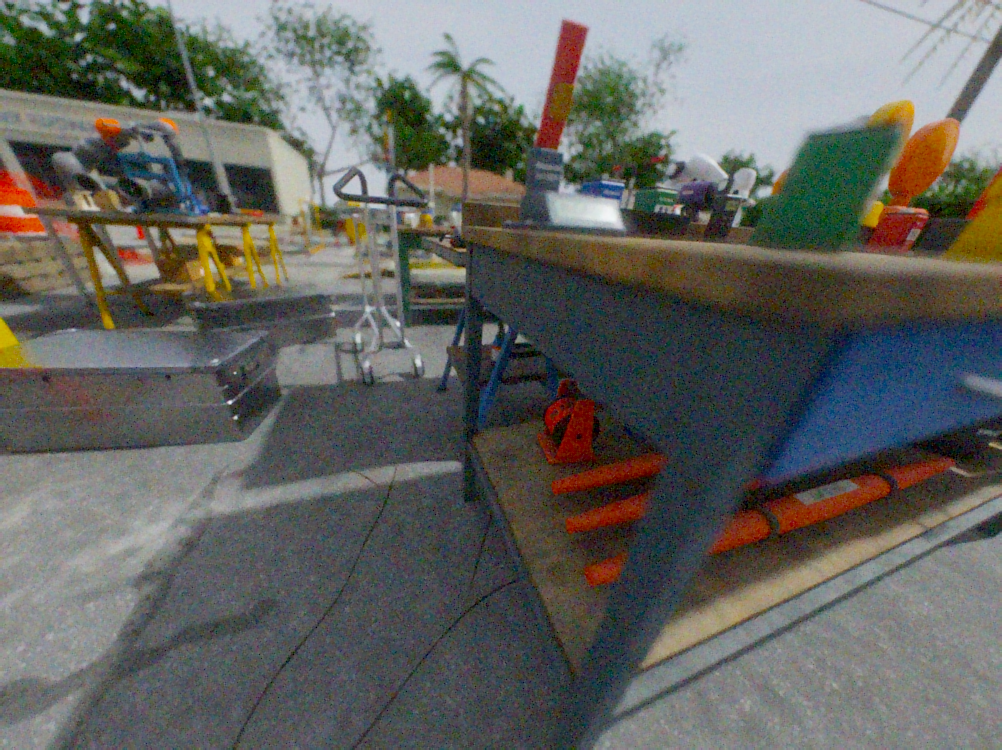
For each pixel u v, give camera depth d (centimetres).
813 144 27.9
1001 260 34.9
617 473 74.3
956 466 94.1
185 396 114.9
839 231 28.0
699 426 20.5
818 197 28.4
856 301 13.8
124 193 183.7
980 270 16.2
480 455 85.5
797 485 82.2
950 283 15.8
